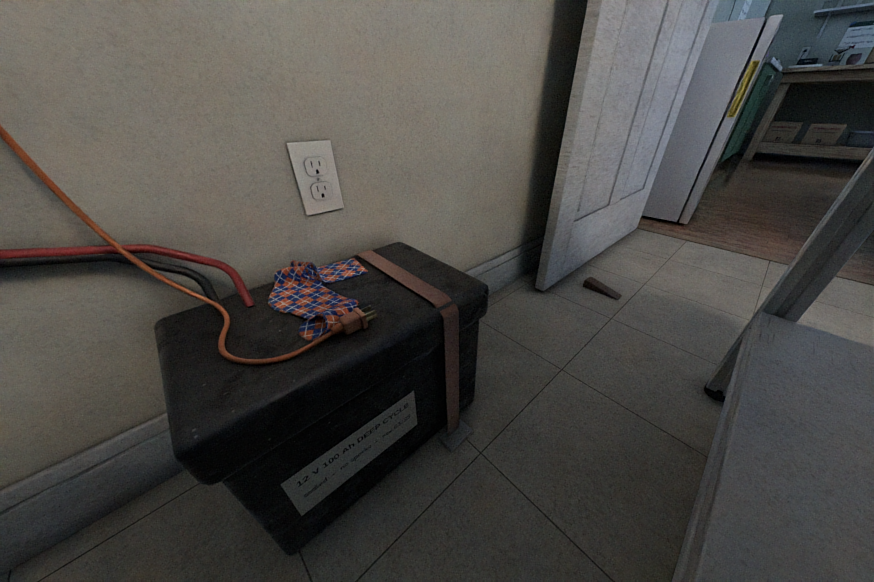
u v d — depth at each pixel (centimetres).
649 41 83.4
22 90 28.5
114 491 46.4
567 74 85.5
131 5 30.8
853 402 37.6
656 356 77.2
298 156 46.4
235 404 28.6
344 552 43.2
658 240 143.9
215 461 27.0
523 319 90.4
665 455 55.4
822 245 46.2
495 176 81.5
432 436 57.8
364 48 47.2
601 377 71.2
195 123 37.5
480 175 77.3
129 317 40.5
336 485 42.5
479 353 77.9
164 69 34.0
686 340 82.6
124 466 46.0
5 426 36.6
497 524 46.2
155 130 35.4
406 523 46.2
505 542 44.3
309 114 45.6
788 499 28.3
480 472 52.7
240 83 38.9
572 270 113.6
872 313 93.7
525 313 93.0
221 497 49.2
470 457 54.9
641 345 80.8
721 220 169.5
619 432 59.2
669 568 41.8
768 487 29.2
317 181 49.8
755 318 55.6
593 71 69.7
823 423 35.1
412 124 58.2
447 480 51.5
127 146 34.4
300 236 51.9
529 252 109.7
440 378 50.8
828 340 47.6
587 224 105.4
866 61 289.7
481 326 87.5
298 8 39.8
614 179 108.3
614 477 52.1
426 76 56.2
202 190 40.5
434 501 48.8
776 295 52.1
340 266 52.3
